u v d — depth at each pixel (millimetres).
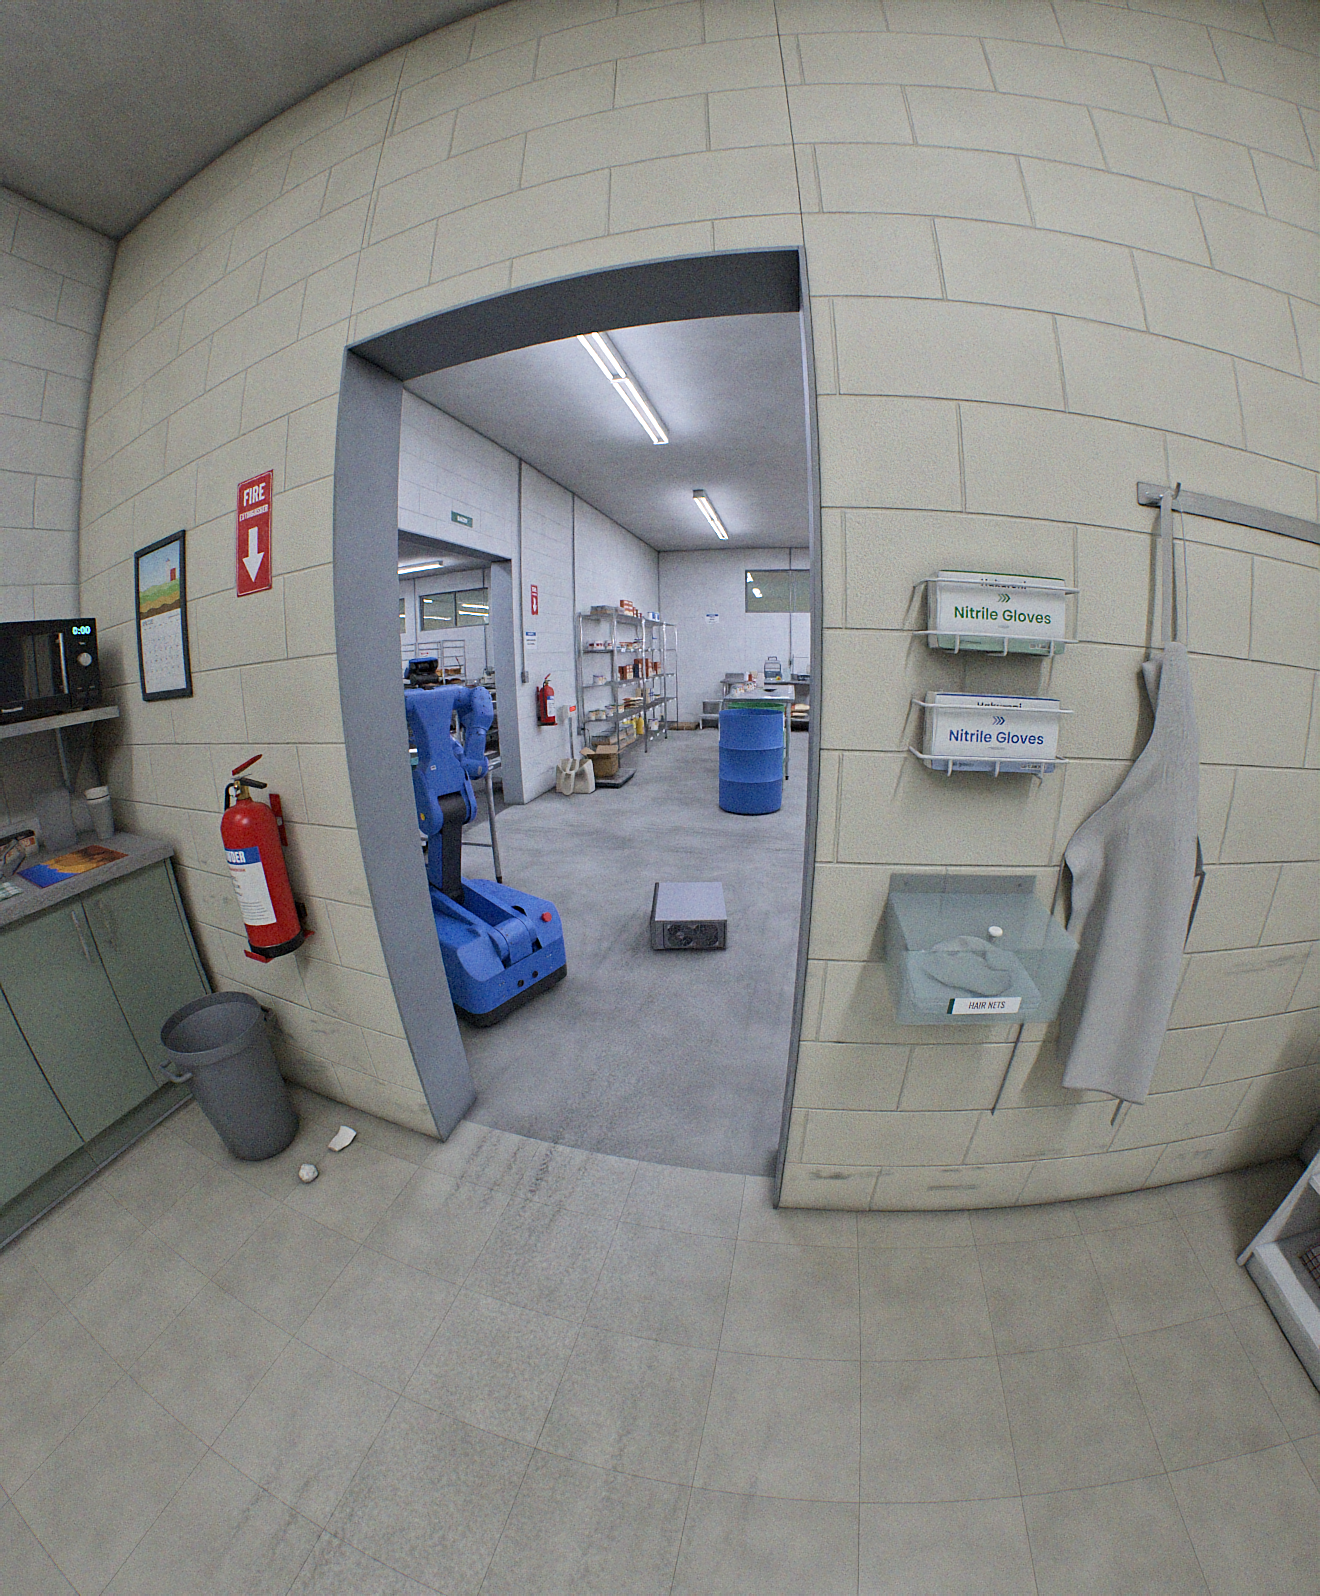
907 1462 509
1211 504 662
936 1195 1091
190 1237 823
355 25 542
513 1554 364
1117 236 566
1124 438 680
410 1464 486
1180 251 538
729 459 4795
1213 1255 717
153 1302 616
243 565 1060
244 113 680
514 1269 982
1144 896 748
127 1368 452
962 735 790
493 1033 1905
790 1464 541
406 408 2935
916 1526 390
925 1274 929
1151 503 693
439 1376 682
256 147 772
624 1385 717
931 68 524
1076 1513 334
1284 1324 473
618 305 889
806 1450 565
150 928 1223
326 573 1019
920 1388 655
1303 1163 828
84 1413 331
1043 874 880
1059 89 477
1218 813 781
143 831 1387
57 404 969
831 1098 1069
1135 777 765
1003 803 869
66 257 771
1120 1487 347
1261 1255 612
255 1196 1019
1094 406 679
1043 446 720
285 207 818
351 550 1039
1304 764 714
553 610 5542
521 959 2019
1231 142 410
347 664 1071
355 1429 524
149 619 1172
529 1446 567
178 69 465
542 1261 1013
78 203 681
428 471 3288
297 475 982
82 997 958
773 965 2398
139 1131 1071
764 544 9062
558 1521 431
